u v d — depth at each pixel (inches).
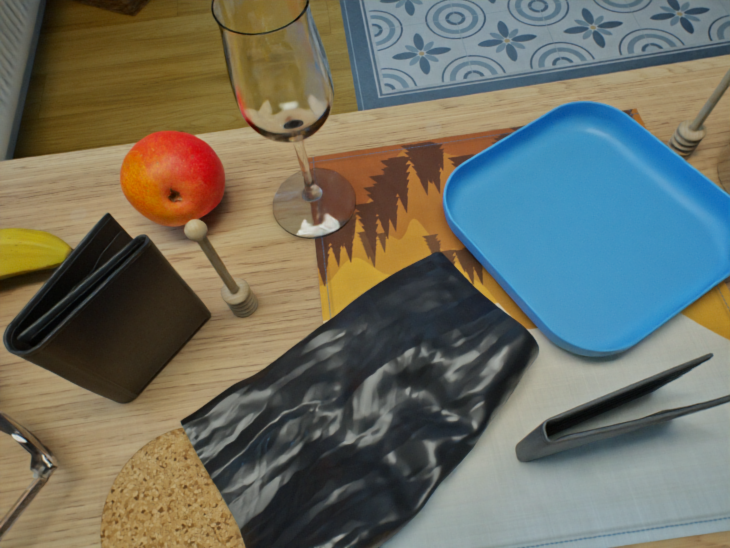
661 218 15.66
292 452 13.03
